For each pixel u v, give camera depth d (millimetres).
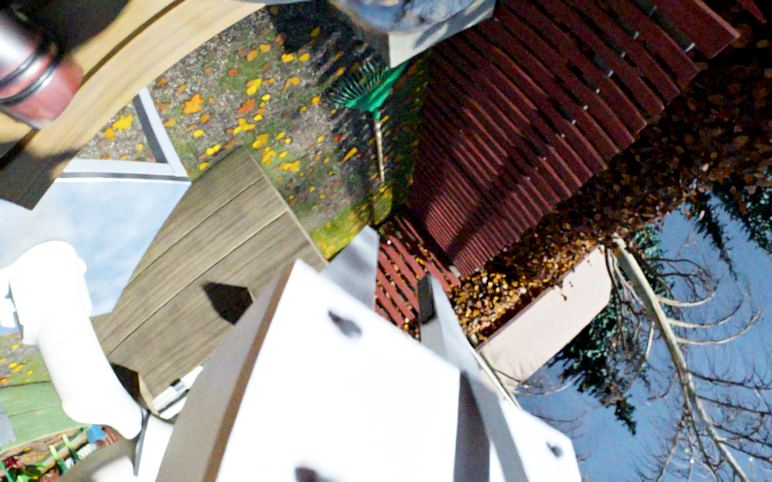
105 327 1520
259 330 64
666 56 687
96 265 543
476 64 1588
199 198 1631
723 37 526
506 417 91
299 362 63
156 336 1513
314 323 73
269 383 55
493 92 1631
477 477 70
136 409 398
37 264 370
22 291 350
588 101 1148
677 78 1117
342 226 3658
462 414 84
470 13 1150
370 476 54
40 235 370
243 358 59
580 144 1343
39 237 371
